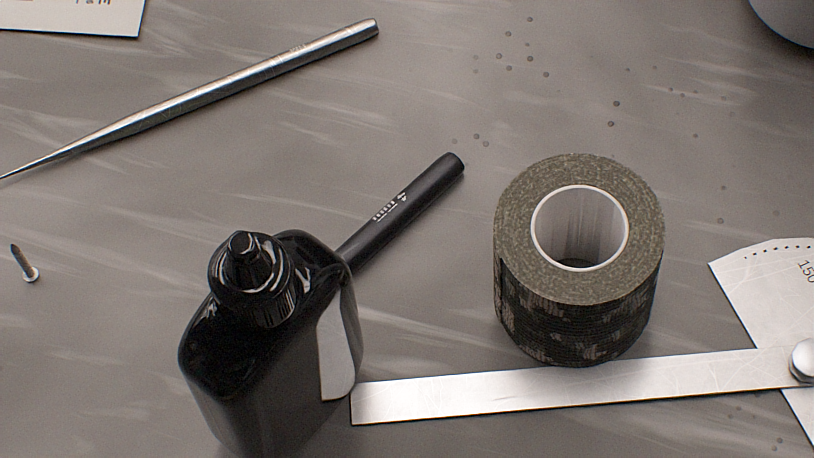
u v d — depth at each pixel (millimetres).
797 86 570
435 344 536
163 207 560
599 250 534
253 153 567
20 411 532
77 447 526
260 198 560
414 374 532
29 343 541
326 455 522
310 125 571
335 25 587
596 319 494
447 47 582
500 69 577
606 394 524
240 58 583
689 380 525
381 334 538
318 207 558
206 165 566
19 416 531
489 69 578
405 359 534
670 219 551
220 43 586
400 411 525
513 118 569
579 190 503
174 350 538
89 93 580
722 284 539
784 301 536
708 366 526
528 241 494
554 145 564
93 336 542
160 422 528
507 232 496
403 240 552
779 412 522
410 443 522
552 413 525
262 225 556
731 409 523
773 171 557
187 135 571
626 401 523
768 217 550
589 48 579
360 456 521
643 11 585
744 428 520
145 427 528
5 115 577
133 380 535
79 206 561
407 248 550
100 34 587
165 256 552
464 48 581
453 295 543
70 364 538
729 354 527
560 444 520
